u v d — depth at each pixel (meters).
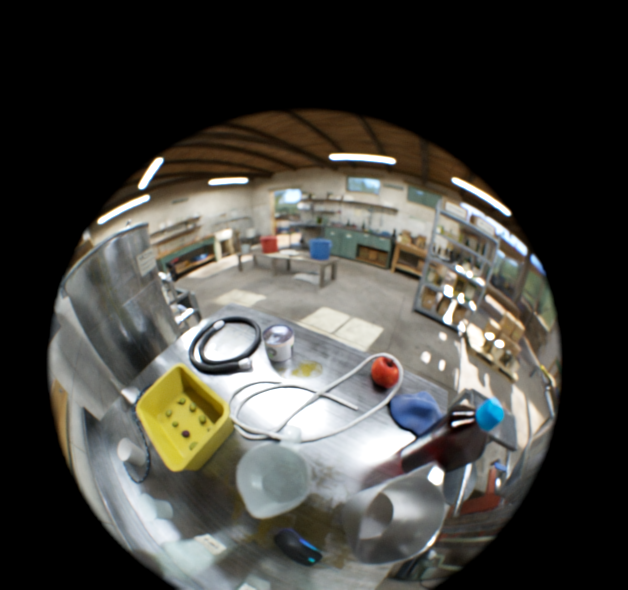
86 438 0.152
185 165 1.386
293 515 0.222
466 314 2.573
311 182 3.175
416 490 0.168
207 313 2.224
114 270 0.269
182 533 0.162
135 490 0.188
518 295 1.795
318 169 2.750
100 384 0.436
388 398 0.357
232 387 0.393
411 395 0.359
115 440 0.252
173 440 0.289
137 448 0.235
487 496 0.407
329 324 2.003
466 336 1.907
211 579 0.100
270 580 0.126
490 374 1.507
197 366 0.417
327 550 0.175
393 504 0.220
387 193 2.562
